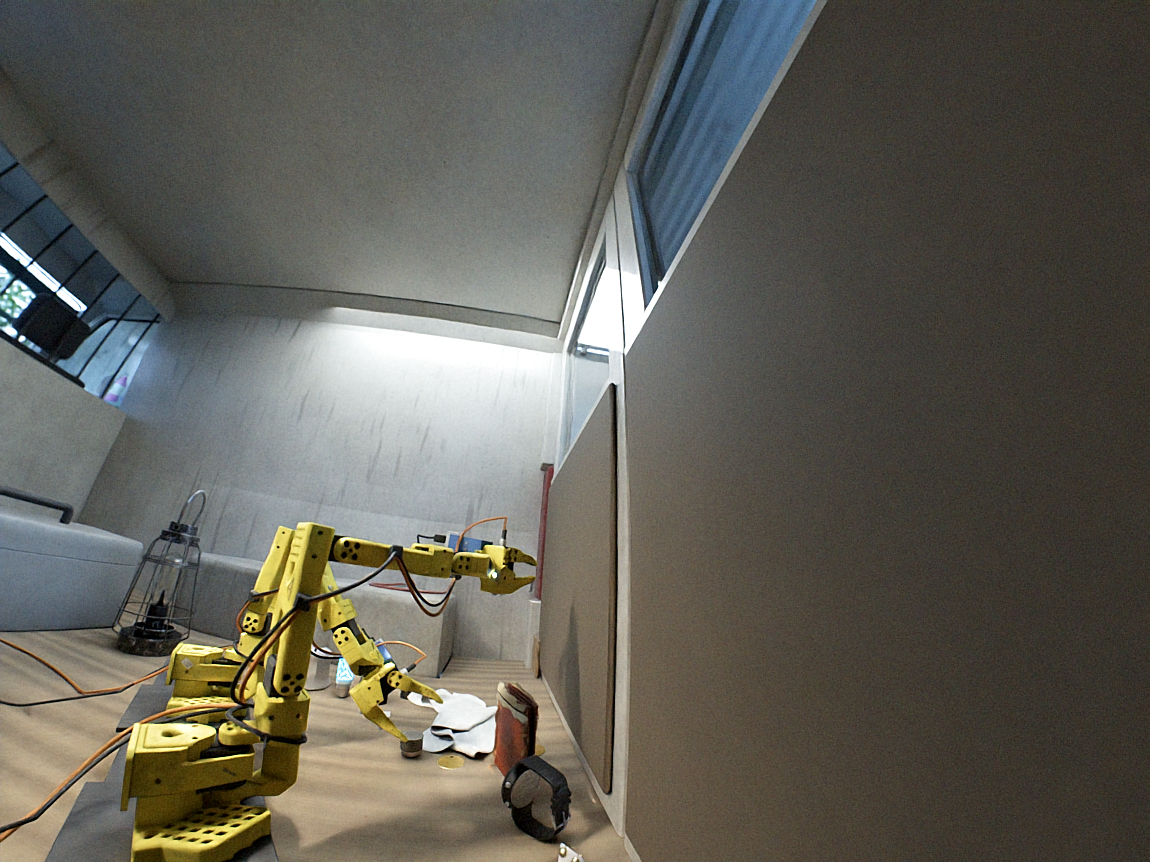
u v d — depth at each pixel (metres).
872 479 0.097
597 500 0.458
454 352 1.241
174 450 0.866
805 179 0.132
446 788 0.275
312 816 0.184
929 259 0.077
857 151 0.100
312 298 1.093
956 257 0.069
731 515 0.175
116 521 0.708
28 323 0.441
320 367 1.098
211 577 0.599
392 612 0.698
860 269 0.105
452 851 0.186
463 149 0.679
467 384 1.215
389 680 0.340
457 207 0.829
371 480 1.035
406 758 0.320
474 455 1.144
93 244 0.581
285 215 0.785
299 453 0.996
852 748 0.076
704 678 0.166
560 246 0.954
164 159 0.532
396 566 0.285
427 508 1.053
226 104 0.470
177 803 0.097
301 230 0.843
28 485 0.480
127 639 0.325
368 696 0.313
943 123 0.064
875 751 0.069
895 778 0.060
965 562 0.062
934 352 0.078
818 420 0.125
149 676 0.212
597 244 0.841
